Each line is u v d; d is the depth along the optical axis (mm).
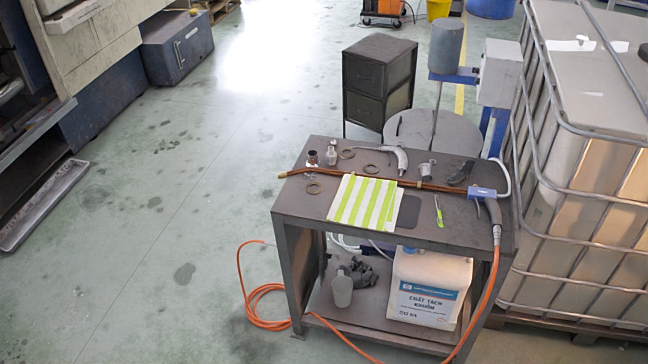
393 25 4326
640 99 1141
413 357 1746
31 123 2369
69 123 2799
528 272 1507
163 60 3406
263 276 2096
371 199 1313
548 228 1346
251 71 3731
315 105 3251
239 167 2735
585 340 1691
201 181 2649
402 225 1234
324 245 1976
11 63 2359
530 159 1464
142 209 2483
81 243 2292
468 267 1494
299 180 1405
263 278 2087
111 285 2073
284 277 1544
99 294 2031
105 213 2469
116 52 3038
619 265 1359
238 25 4604
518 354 1717
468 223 1233
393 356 1755
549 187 1233
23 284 2075
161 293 2034
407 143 1752
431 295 1531
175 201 2523
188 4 3850
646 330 1545
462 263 1508
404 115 1907
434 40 1474
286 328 1878
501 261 1170
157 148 2936
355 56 2421
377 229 1230
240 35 4378
